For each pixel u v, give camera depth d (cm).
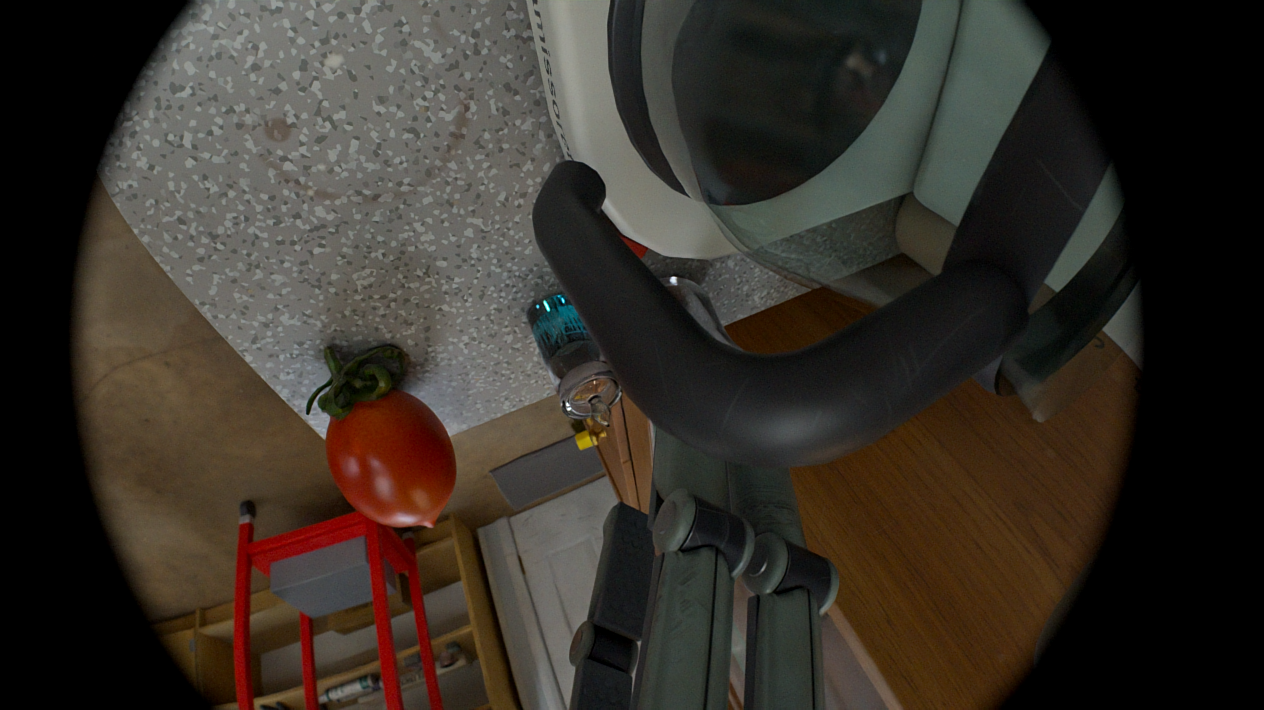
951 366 6.1
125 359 100.7
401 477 19.7
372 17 13.5
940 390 6.2
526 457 194.0
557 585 200.1
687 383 6.8
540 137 18.4
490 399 27.4
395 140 16.3
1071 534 24.7
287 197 16.0
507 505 215.7
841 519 28.3
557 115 15.7
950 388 6.3
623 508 18.1
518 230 20.8
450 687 192.1
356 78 14.5
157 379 108.2
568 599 195.2
